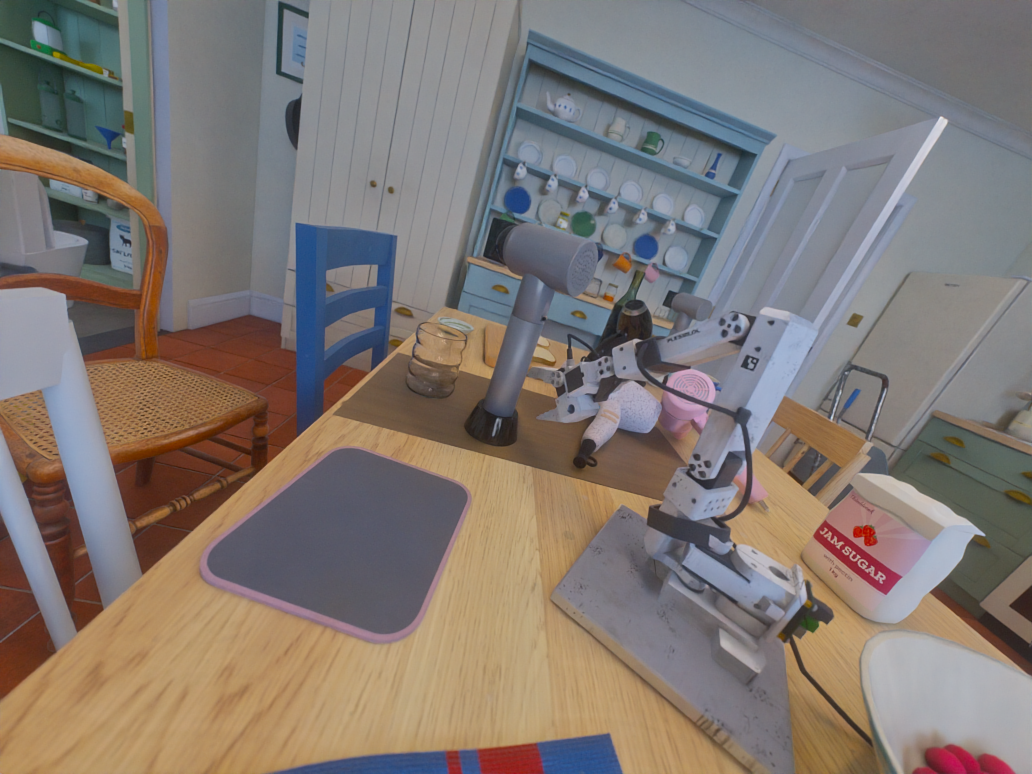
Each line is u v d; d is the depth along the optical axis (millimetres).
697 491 302
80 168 816
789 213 2259
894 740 237
